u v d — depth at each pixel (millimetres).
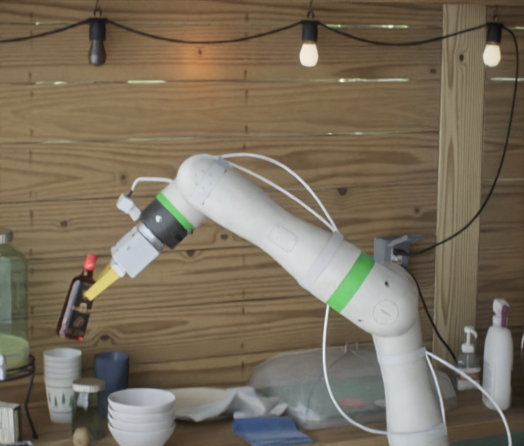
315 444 3278
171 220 2901
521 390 4139
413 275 3925
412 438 2976
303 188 3743
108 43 3460
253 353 3745
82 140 3465
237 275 3693
